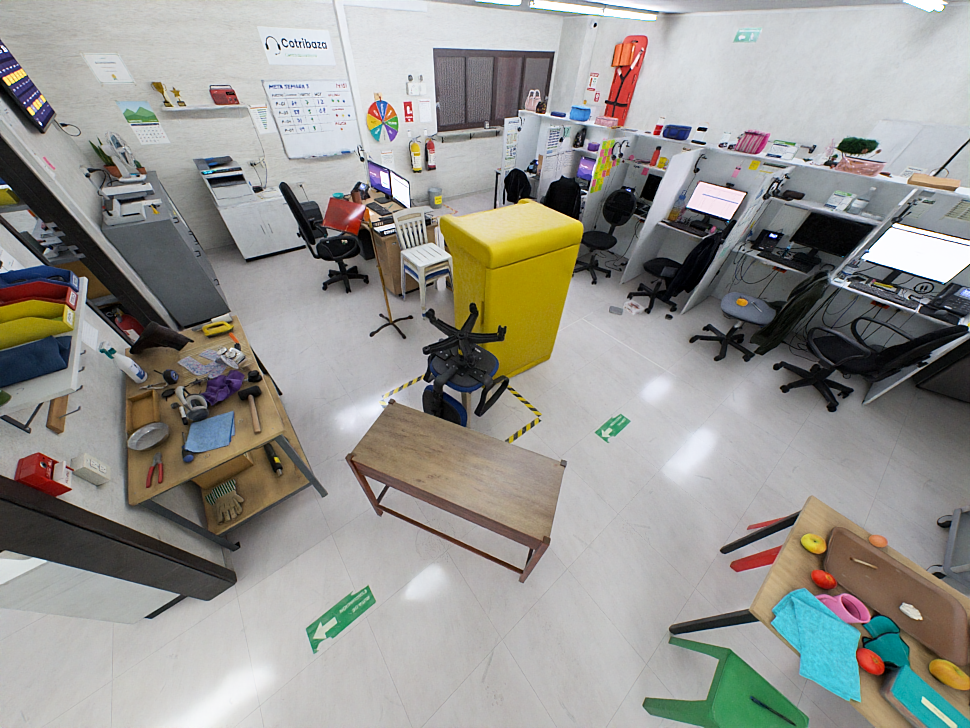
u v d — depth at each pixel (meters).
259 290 3.823
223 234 4.376
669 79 4.965
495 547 1.934
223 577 1.681
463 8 4.567
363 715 1.443
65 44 2.918
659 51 4.920
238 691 1.486
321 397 2.707
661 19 4.752
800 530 1.352
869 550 1.302
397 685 1.511
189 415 1.505
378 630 1.648
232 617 1.671
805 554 1.288
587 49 5.525
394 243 3.346
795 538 1.329
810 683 1.563
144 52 3.184
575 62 5.643
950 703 1.008
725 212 3.417
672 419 2.650
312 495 2.124
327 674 1.531
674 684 1.543
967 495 2.265
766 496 2.211
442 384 2.092
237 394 1.699
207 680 1.509
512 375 2.908
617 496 2.178
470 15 4.667
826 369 2.771
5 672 1.517
